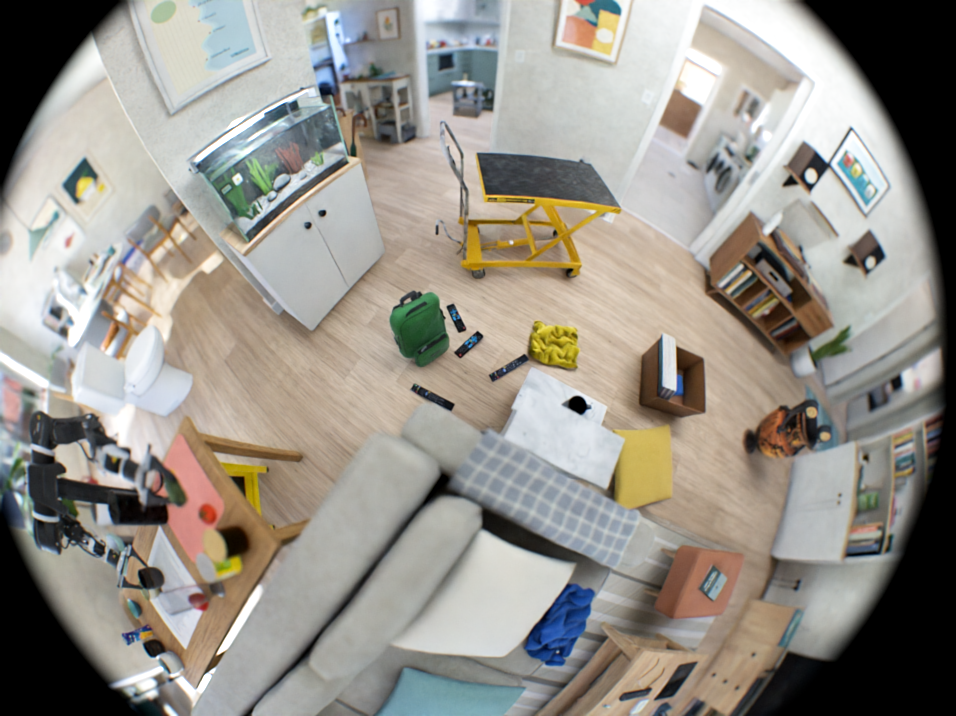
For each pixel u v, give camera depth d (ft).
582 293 5.392
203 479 1.539
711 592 1.870
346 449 4.069
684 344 4.962
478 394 4.502
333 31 4.487
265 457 3.005
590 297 5.358
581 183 3.826
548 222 5.663
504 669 1.650
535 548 2.317
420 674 1.410
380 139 8.205
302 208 3.123
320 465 3.931
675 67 2.518
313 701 0.638
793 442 2.497
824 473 2.070
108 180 2.924
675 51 2.185
